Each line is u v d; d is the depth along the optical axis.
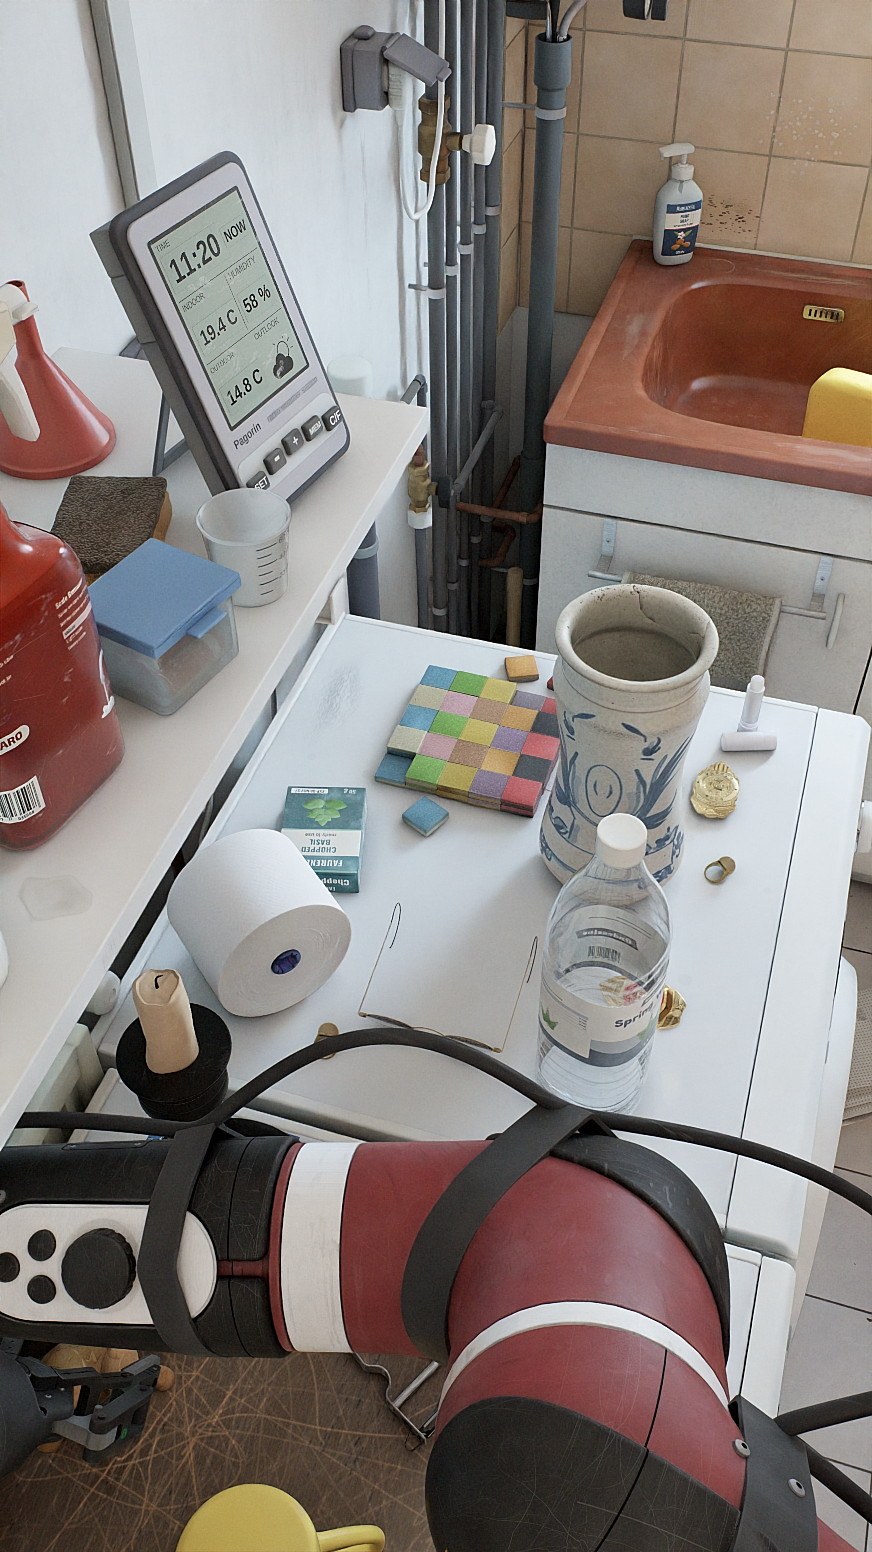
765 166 2.089
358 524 0.851
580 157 2.163
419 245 1.811
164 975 0.818
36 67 0.931
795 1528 0.414
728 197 2.138
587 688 1.057
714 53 2.001
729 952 1.201
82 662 0.636
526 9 1.512
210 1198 0.579
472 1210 0.553
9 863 0.657
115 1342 0.589
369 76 1.428
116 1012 1.157
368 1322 0.564
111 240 0.725
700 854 1.280
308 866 1.150
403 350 1.840
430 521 1.800
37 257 0.979
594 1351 0.446
